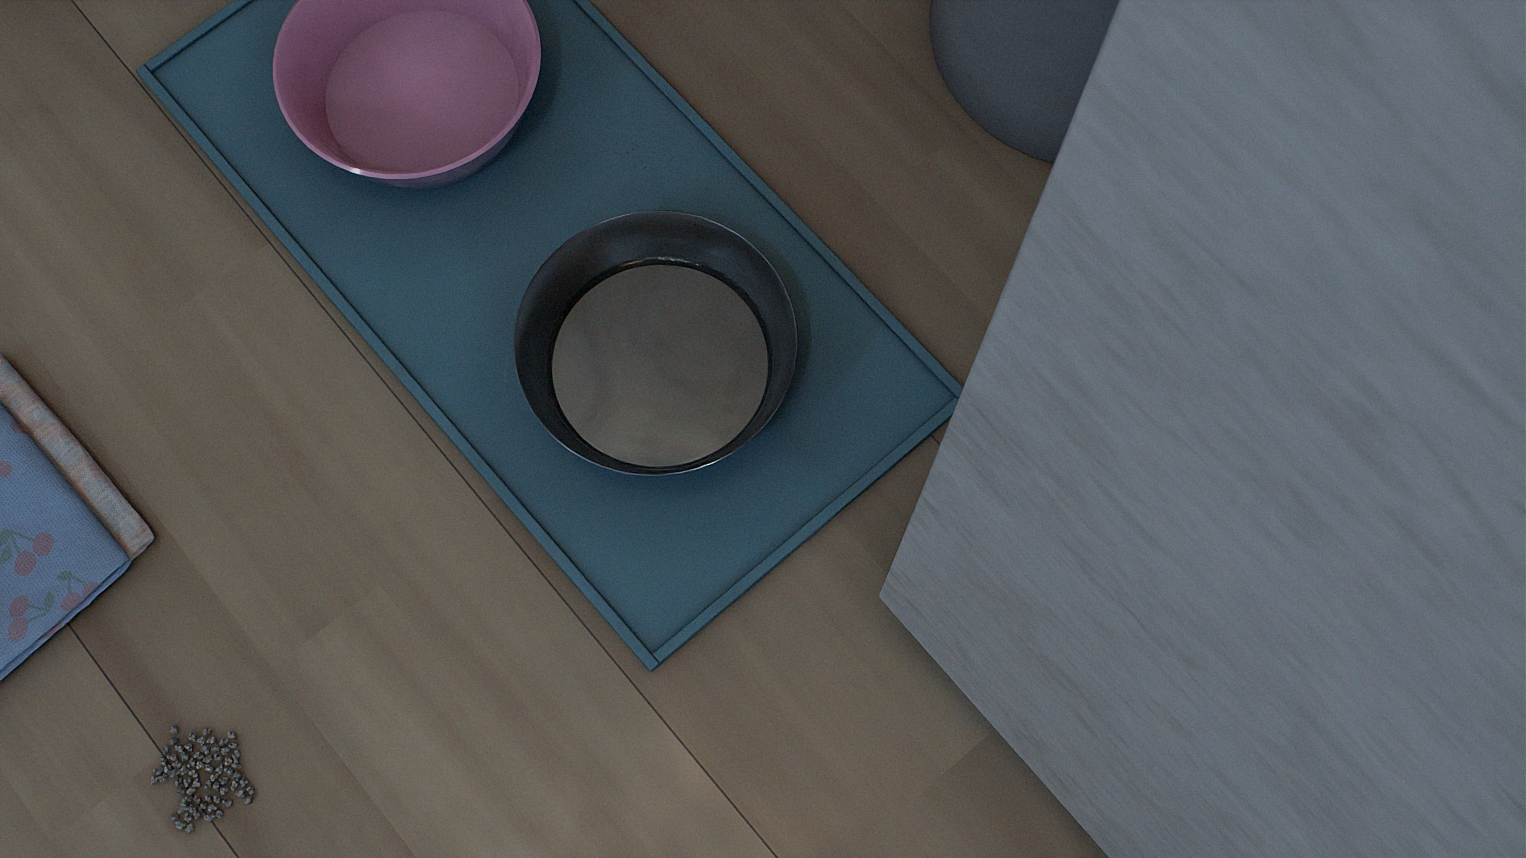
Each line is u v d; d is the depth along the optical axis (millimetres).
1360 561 283
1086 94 252
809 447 772
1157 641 410
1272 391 267
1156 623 401
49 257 804
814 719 738
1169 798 509
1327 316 237
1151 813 543
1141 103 240
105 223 810
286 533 763
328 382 785
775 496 765
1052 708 559
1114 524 377
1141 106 241
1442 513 248
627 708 739
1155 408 312
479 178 813
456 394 780
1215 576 346
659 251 787
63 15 844
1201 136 232
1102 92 247
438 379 782
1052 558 437
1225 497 313
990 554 488
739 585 750
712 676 743
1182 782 483
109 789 728
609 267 787
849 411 777
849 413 777
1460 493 239
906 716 738
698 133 820
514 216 807
